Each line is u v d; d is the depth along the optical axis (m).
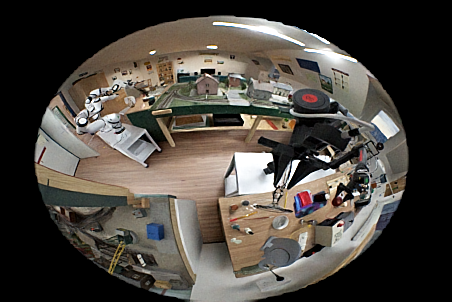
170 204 0.420
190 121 1.369
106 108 1.509
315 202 0.477
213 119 1.393
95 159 1.274
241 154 0.697
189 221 0.648
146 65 2.322
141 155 1.205
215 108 0.940
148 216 0.350
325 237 0.252
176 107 0.850
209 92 1.014
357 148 0.345
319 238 0.287
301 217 0.425
